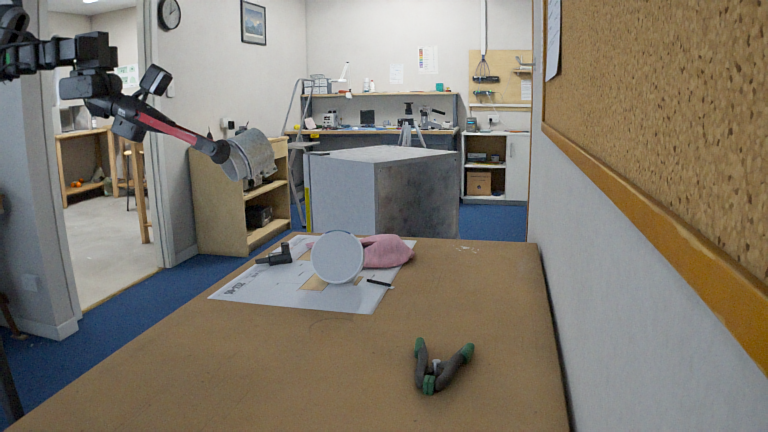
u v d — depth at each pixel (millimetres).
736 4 147
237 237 3531
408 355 663
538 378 595
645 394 280
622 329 354
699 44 186
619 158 342
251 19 4213
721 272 153
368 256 1036
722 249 166
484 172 5118
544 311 786
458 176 2143
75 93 739
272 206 4270
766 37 129
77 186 5722
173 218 3346
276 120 4887
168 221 3270
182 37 3290
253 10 4231
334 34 5406
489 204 5130
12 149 2020
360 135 4943
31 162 2036
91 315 2532
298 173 5500
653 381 268
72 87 737
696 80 192
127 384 576
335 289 896
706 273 167
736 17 148
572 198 660
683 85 209
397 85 5397
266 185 3969
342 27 5369
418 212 2011
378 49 5346
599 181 385
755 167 141
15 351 2072
